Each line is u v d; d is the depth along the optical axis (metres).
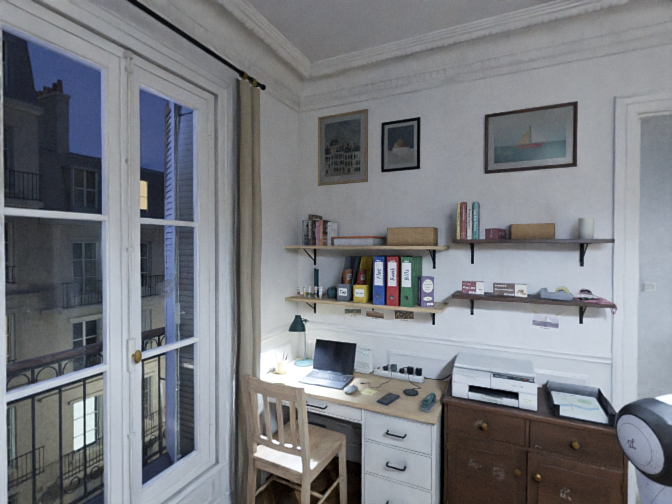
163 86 1.766
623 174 1.957
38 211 1.298
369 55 2.350
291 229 2.792
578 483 1.699
